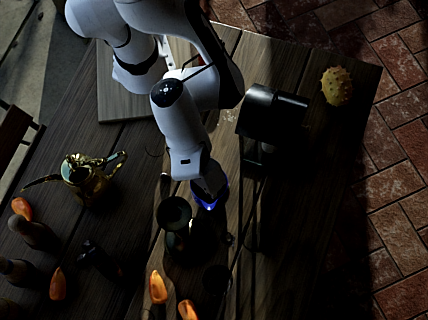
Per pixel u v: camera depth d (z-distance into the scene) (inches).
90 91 62.35
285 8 100.27
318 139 58.13
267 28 98.94
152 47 55.74
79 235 56.19
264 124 49.32
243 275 53.47
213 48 40.67
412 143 88.85
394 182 86.67
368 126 90.49
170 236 54.43
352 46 96.31
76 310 53.42
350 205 85.84
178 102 40.61
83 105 61.74
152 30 38.95
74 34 101.57
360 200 85.99
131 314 52.89
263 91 50.54
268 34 98.46
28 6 104.72
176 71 44.66
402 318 79.14
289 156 52.81
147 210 56.64
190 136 42.80
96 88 62.43
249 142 52.28
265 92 50.40
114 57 59.83
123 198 57.31
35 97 97.24
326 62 61.47
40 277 54.88
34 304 53.93
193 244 53.57
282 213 55.46
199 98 43.63
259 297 52.59
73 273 54.78
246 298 52.65
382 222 84.48
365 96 59.58
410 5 98.55
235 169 57.58
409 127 89.91
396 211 84.95
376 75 60.41
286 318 51.70
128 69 56.94
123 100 60.84
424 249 82.51
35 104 96.72
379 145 89.13
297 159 57.48
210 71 43.09
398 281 81.15
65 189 58.16
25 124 60.48
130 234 55.83
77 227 56.58
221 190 56.62
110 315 53.00
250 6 100.95
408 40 95.90
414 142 88.89
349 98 57.44
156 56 57.06
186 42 63.02
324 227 54.62
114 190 57.71
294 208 55.56
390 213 84.90
